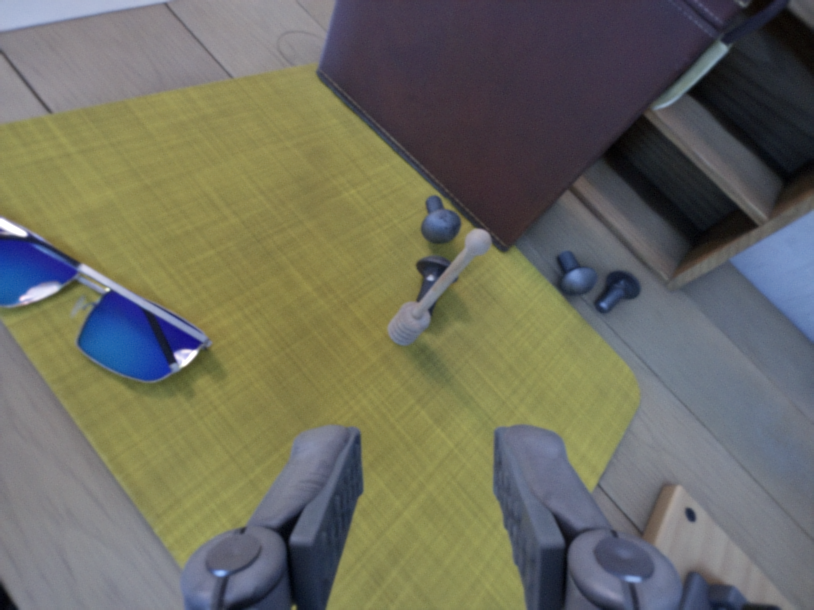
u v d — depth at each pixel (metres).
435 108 0.329
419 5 0.295
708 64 0.245
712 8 0.213
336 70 0.364
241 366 0.239
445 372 0.288
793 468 0.384
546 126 0.289
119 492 0.195
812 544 0.348
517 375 0.310
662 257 0.451
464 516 0.247
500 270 0.355
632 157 0.525
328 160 0.339
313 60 0.397
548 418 0.302
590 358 0.346
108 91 0.295
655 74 0.240
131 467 0.198
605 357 0.353
